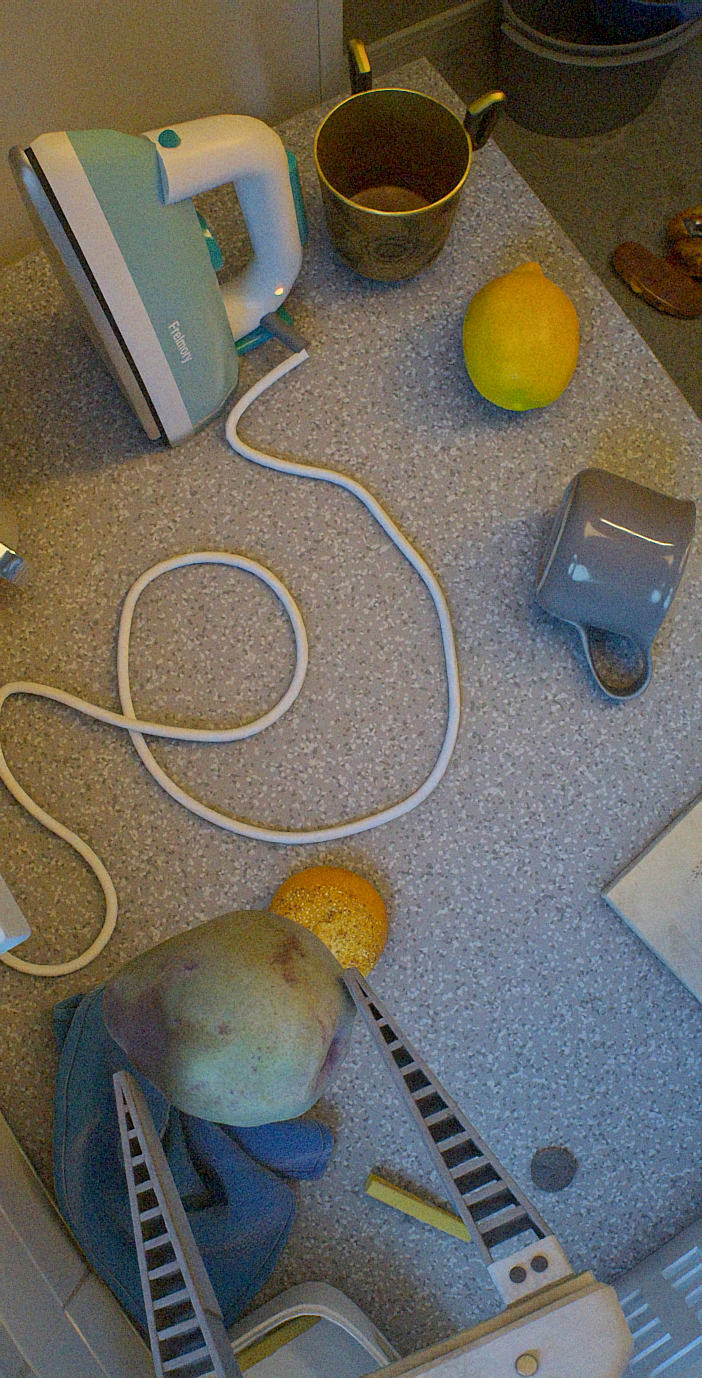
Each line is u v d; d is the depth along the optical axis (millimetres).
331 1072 372
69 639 719
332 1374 647
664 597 639
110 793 705
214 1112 342
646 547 635
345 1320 596
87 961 683
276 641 719
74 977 687
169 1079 343
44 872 697
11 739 710
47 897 695
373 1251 661
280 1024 340
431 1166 670
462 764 707
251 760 708
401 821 702
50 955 689
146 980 362
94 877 697
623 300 1718
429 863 698
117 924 692
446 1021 683
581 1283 285
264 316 725
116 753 708
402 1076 332
